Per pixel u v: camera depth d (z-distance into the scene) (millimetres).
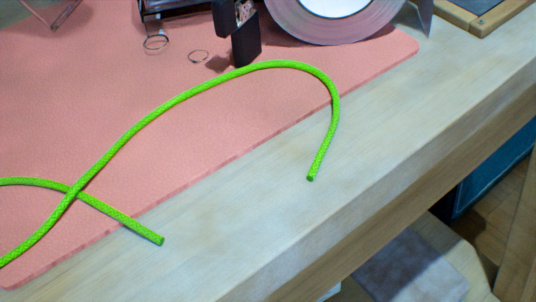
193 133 447
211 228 386
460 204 1444
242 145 432
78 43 556
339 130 440
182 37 543
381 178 406
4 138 466
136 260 373
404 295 1033
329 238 399
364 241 523
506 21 521
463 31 517
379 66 484
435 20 533
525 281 995
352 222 409
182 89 487
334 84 472
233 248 373
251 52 496
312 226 380
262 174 416
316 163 411
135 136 451
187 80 495
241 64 491
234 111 460
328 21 494
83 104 486
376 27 501
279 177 412
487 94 456
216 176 419
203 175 417
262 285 373
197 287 355
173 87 490
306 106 456
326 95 464
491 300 1079
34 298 358
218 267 364
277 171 417
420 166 436
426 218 1234
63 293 359
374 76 479
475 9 523
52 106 489
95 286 361
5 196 419
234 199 402
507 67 476
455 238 1190
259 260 365
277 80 483
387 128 437
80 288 361
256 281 367
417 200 554
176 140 443
